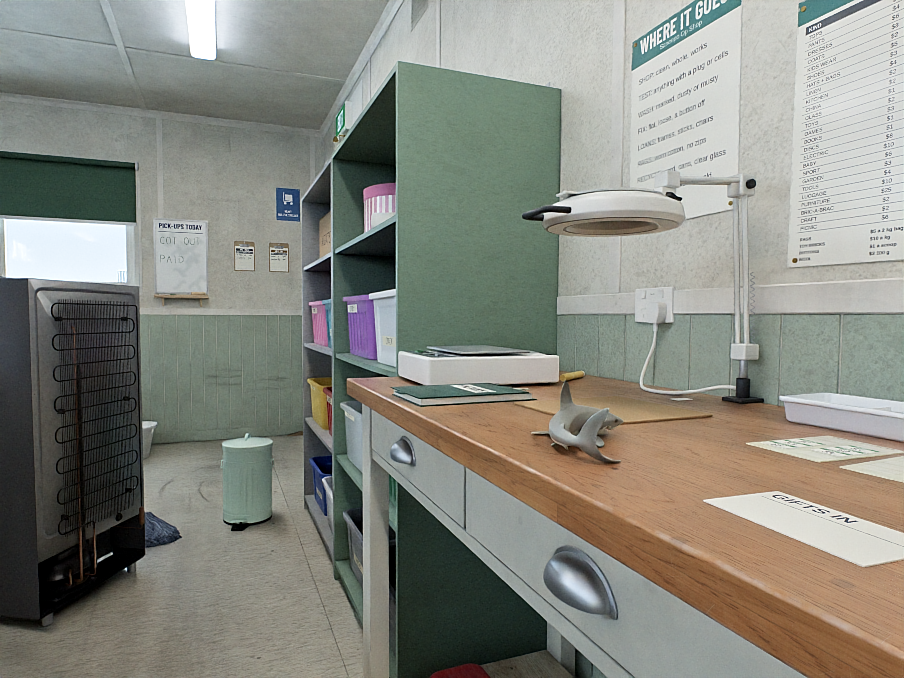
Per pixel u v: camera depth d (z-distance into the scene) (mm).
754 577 321
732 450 628
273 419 5042
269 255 4958
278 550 2584
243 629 1930
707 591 348
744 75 1026
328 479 2711
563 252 1575
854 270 853
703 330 1118
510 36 1839
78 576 2080
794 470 546
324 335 2753
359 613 1894
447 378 1138
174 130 4647
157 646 1827
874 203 824
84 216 4436
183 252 4710
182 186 4689
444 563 1514
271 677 1674
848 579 318
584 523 466
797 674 331
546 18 1637
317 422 2905
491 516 706
